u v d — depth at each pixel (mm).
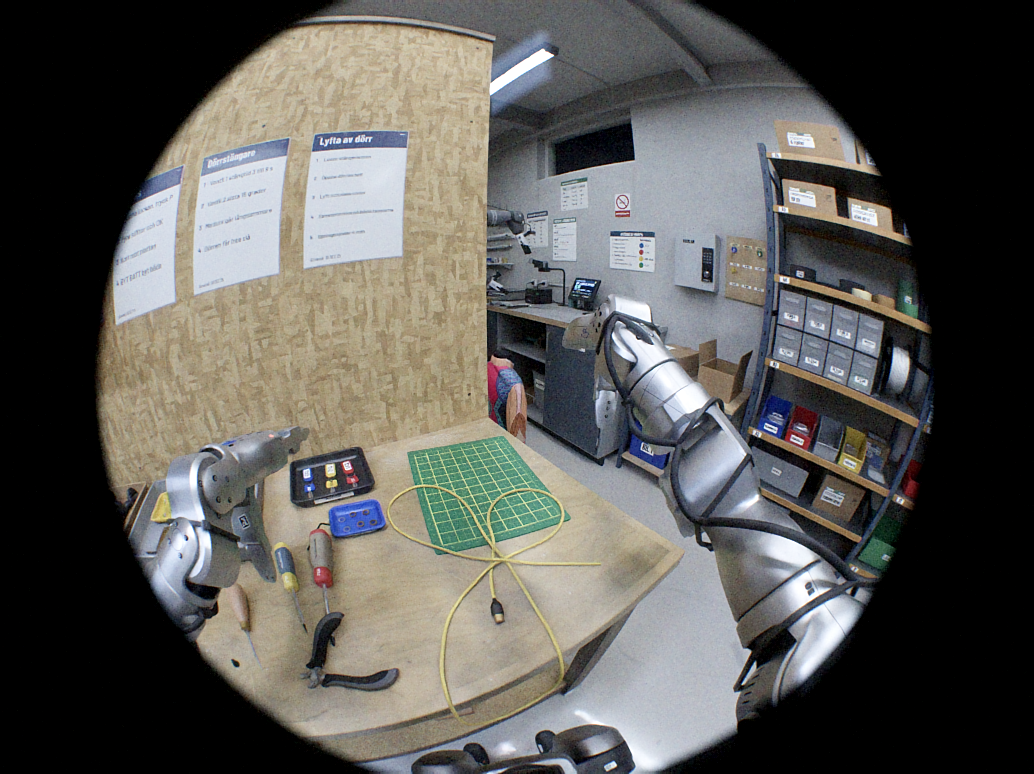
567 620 304
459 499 527
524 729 528
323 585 301
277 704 110
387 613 297
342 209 495
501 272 3681
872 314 796
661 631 883
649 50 1072
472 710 505
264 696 111
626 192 2067
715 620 852
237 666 127
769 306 1105
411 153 527
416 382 702
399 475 588
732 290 1597
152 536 220
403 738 378
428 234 616
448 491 544
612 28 919
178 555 83
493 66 1543
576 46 1206
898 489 506
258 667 146
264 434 234
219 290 390
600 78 1626
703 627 839
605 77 1596
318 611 269
